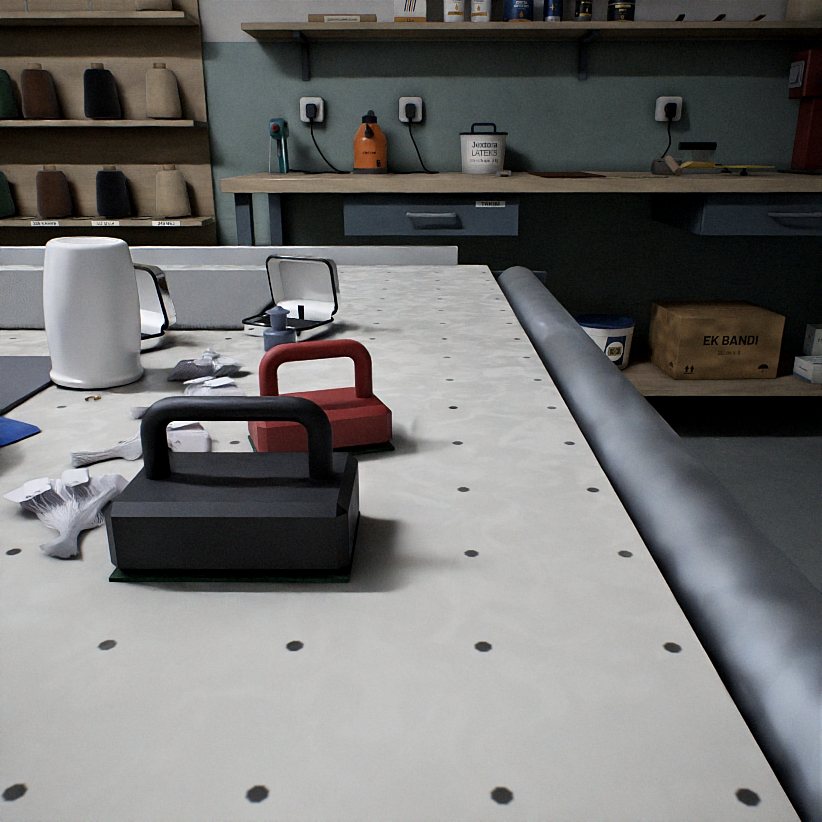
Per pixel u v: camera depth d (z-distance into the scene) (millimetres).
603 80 2828
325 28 2583
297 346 492
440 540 393
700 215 2399
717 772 247
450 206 2371
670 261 3032
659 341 2837
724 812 232
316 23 2578
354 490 383
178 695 282
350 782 243
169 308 769
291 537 348
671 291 3069
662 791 240
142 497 353
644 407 599
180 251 1314
